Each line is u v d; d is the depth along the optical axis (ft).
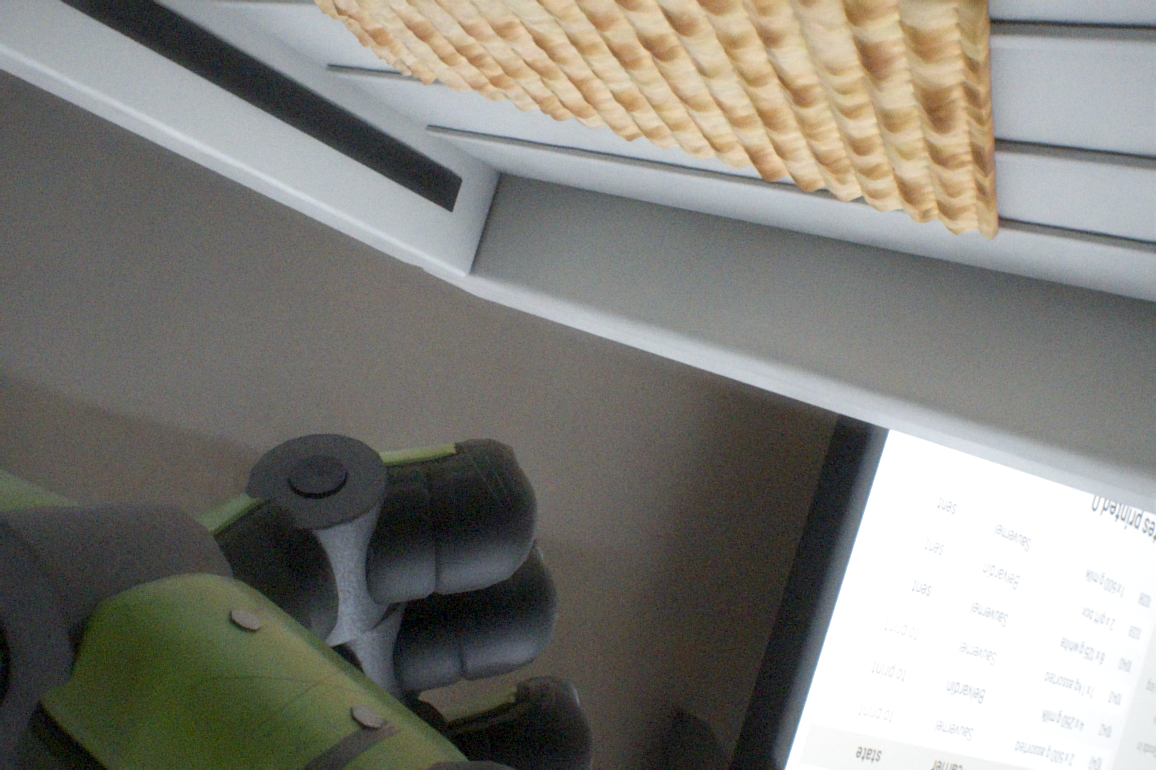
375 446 2.045
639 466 2.510
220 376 1.825
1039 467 0.991
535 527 0.405
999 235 0.893
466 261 1.457
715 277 1.210
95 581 0.239
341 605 0.382
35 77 1.117
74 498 1.709
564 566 2.416
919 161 0.759
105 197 1.656
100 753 0.221
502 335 2.188
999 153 0.702
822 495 2.254
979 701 2.594
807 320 1.122
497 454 0.401
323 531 0.364
